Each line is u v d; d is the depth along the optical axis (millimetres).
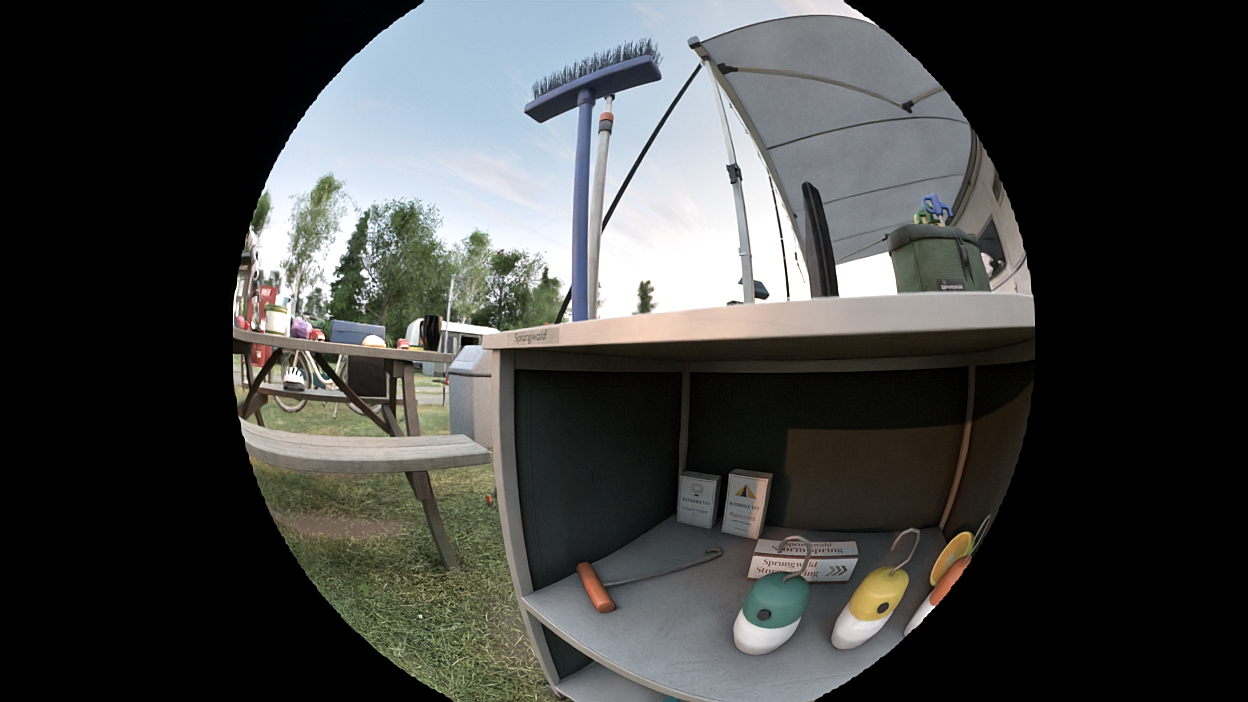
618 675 266
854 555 214
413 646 193
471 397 1962
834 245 2938
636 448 446
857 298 91
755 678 100
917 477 271
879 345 169
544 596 248
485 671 232
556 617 212
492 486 1371
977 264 150
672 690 105
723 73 916
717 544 386
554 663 247
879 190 1744
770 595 156
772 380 469
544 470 307
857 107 946
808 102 1051
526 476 289
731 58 863
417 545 660
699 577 301
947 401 257
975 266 152
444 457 656
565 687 212
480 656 283
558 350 320
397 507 866
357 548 456
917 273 217
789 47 692
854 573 217
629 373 436
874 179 1602
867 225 2371
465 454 712
